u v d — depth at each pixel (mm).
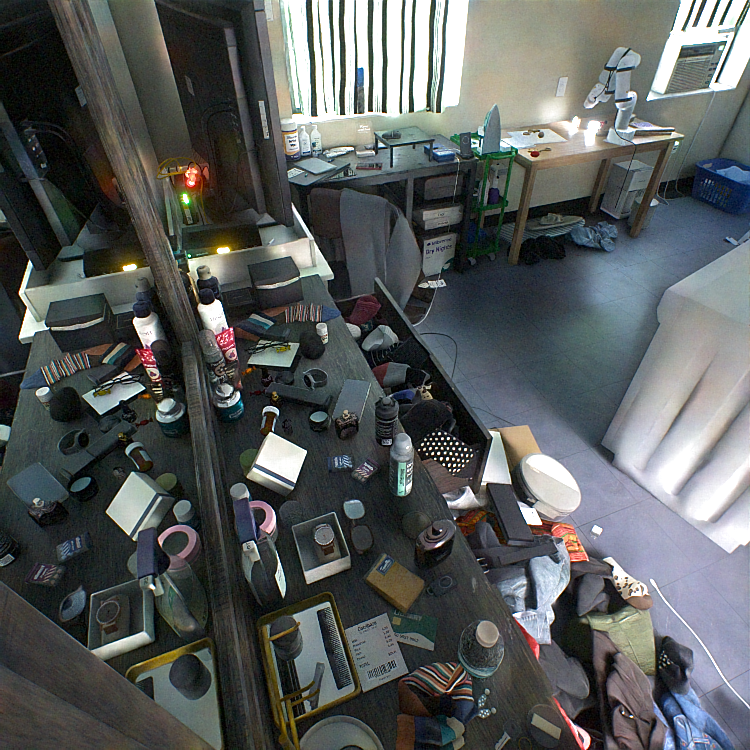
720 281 1624
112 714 272
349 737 723
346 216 2425
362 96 2892
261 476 1002
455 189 2949
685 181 4304
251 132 1585
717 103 3869
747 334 1455
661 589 1724
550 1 2905
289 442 1080
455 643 824
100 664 274
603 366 2601
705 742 1367
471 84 3055
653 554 1820
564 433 2260
